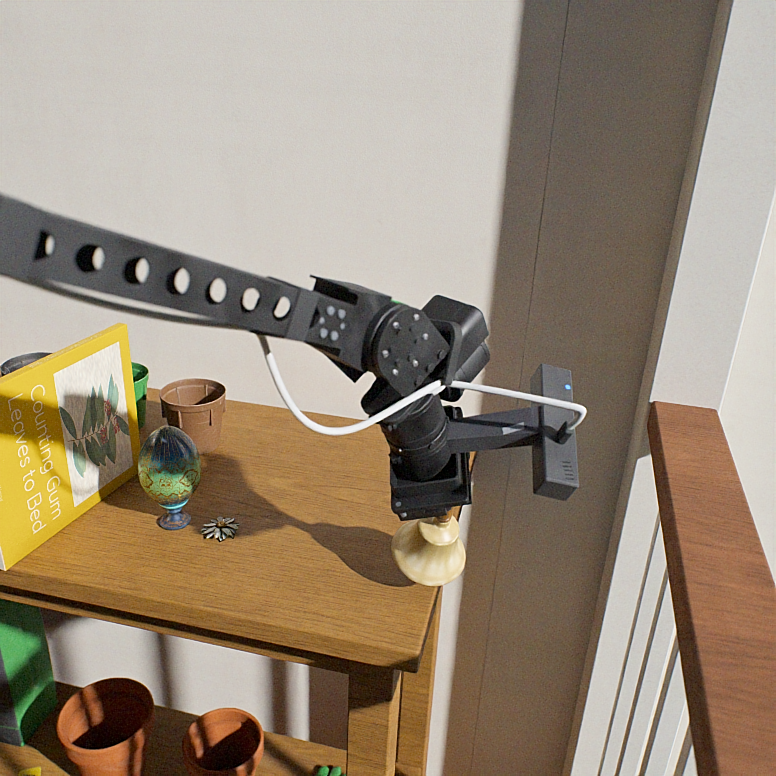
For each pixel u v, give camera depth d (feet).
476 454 3.784
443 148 3.325
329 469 3.464
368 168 3.438
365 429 3.819
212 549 2.910
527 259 3.436
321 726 5.007
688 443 2.867
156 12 3.377
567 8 2.998
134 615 2.896
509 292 3.518
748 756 1.625
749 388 3.438
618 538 3.525
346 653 2.547
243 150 3.540
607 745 3.746
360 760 2.890
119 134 3.653
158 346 4.094
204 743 4.297
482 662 4.460
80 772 4.161
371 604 2.671
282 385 1.828
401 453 2.176
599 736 4.028
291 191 3.567
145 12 3.388
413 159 3.374
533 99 3.160
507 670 4.441
